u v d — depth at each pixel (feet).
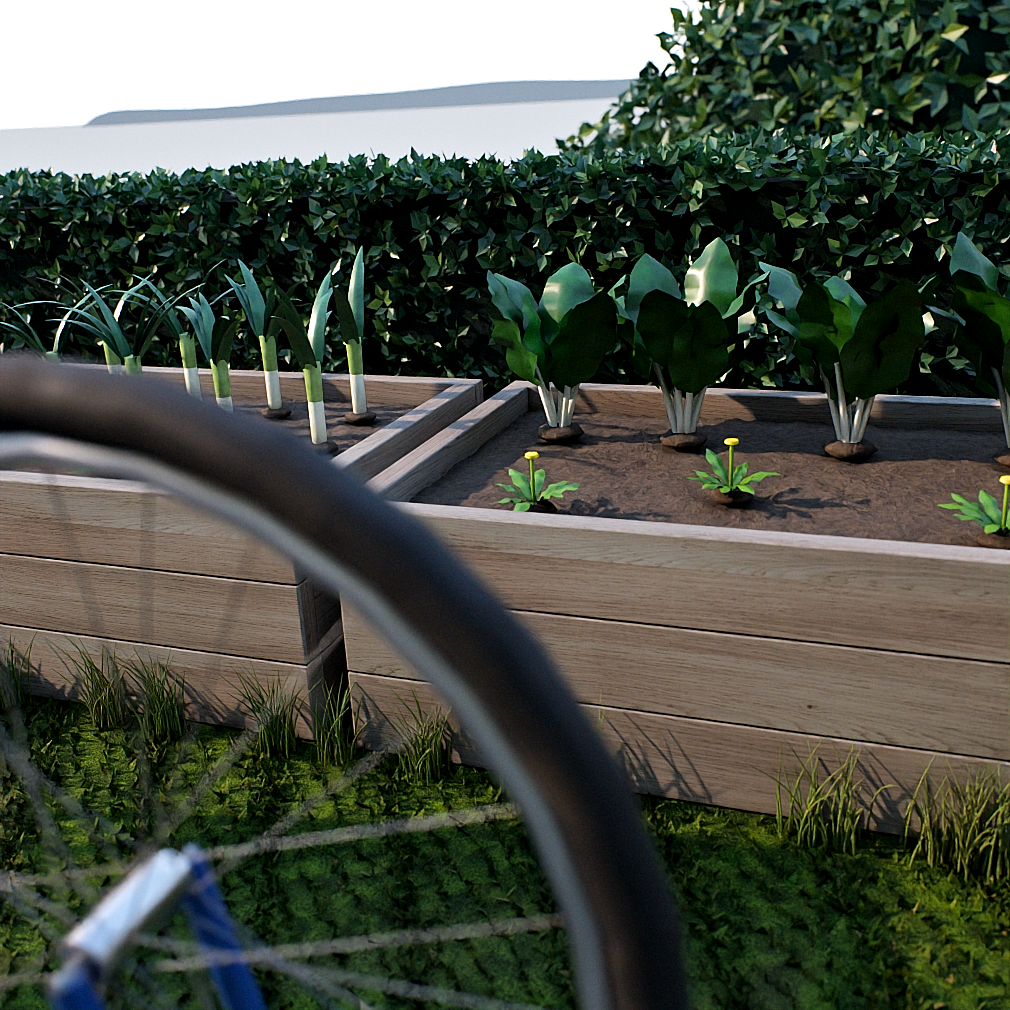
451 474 7.435
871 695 5.638
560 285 8.028
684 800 6.209
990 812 5.494
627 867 1.738
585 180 9.284
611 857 1.734
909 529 6.122
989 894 5.408
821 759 5.844
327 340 10.689
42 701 7.659
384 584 1.714
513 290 8.030
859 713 5.691
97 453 1.859
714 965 5.062
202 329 8.063
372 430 8.504
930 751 5.637
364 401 8.626
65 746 7.097
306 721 6.950
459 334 10.231
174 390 1.789
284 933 5.397
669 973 1.786
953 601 5.348
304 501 1.716
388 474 6.877
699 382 7.362
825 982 4.935
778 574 5.603
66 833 6.236
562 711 1.714
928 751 5.638
